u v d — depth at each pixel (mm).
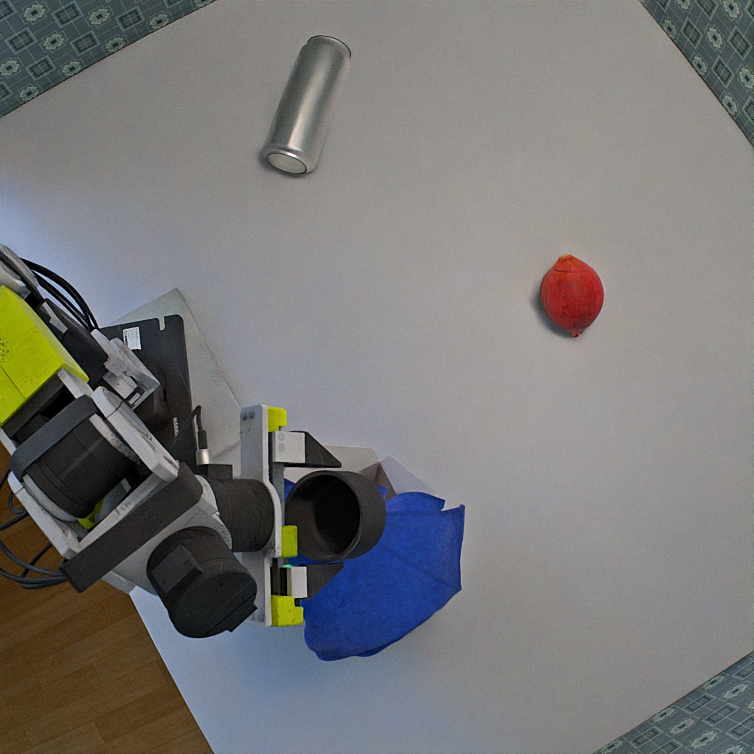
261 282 937
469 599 859
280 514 577
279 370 916
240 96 987
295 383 912
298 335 923
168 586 456
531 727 829
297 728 838
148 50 1008
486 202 945
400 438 895
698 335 905
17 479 456
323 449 651
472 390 903
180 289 939
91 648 1641
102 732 1604
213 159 971
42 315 591
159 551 485
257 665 853
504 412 896
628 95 968
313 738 836
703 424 885
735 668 814
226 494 554
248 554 593
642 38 984
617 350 905
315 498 693
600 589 855
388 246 939
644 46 982
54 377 478
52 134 989
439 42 991
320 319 925
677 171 945
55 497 452
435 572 748
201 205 959
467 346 912
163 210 960
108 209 964
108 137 984
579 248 930
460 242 937
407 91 979
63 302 725
